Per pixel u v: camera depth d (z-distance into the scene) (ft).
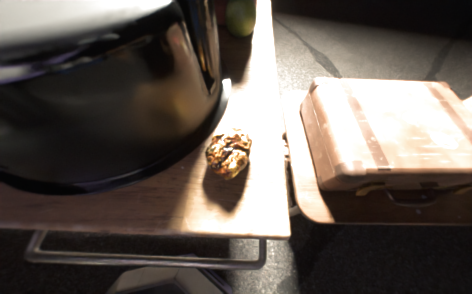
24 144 0.326
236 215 0.510
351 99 1.511
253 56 0.914
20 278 2.200
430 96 1.613
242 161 0.511
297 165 1.677
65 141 0.350
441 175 1.221
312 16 6.472
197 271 1.868
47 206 0.487
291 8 6.694
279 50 5.187
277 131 0.676
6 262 2.270
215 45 0.561
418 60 5.438
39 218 0.471
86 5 0.274
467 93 4.760
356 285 2.404
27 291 2.144
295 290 2.330
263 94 0.775
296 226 2.736
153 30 0.311
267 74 0.847
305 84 4.483
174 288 1.639
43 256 0.707
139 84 0.347
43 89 0.262
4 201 0.486
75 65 0.262
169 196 0.524
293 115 2.000
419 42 6.029
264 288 2.318
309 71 4.771
